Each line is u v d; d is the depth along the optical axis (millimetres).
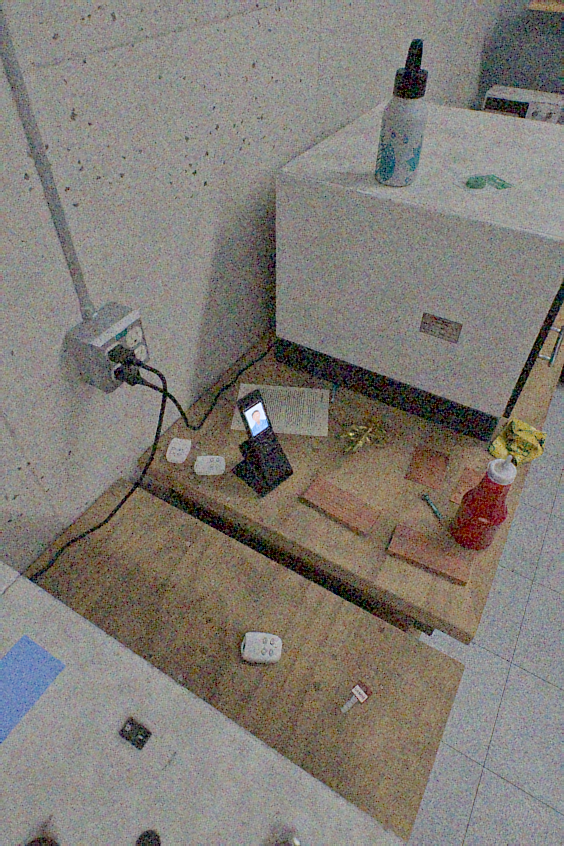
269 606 847
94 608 843
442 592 866
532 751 1393
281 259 1054
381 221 891
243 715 736
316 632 818
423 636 1604
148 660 787
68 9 604
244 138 987
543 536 1853
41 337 747
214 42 825
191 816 432
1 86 572
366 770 692
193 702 492
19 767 455
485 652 1572
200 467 1029
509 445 1067
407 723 731
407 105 808
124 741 469
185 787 446
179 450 1058
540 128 1114
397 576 886
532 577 1743
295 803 439
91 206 737
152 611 840
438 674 776
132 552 913
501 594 1701
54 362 785
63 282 744
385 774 689
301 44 1033
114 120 716
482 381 989
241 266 1150
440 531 948
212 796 442
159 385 1047
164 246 904
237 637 812
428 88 1776
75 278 754
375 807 664
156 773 453
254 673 775
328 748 709
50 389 799
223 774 453
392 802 668
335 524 956
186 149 861
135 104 737
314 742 714
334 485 1003
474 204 847
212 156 925
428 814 1297
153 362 1001
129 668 513
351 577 904
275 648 787
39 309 726
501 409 1007
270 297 1330
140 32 700
